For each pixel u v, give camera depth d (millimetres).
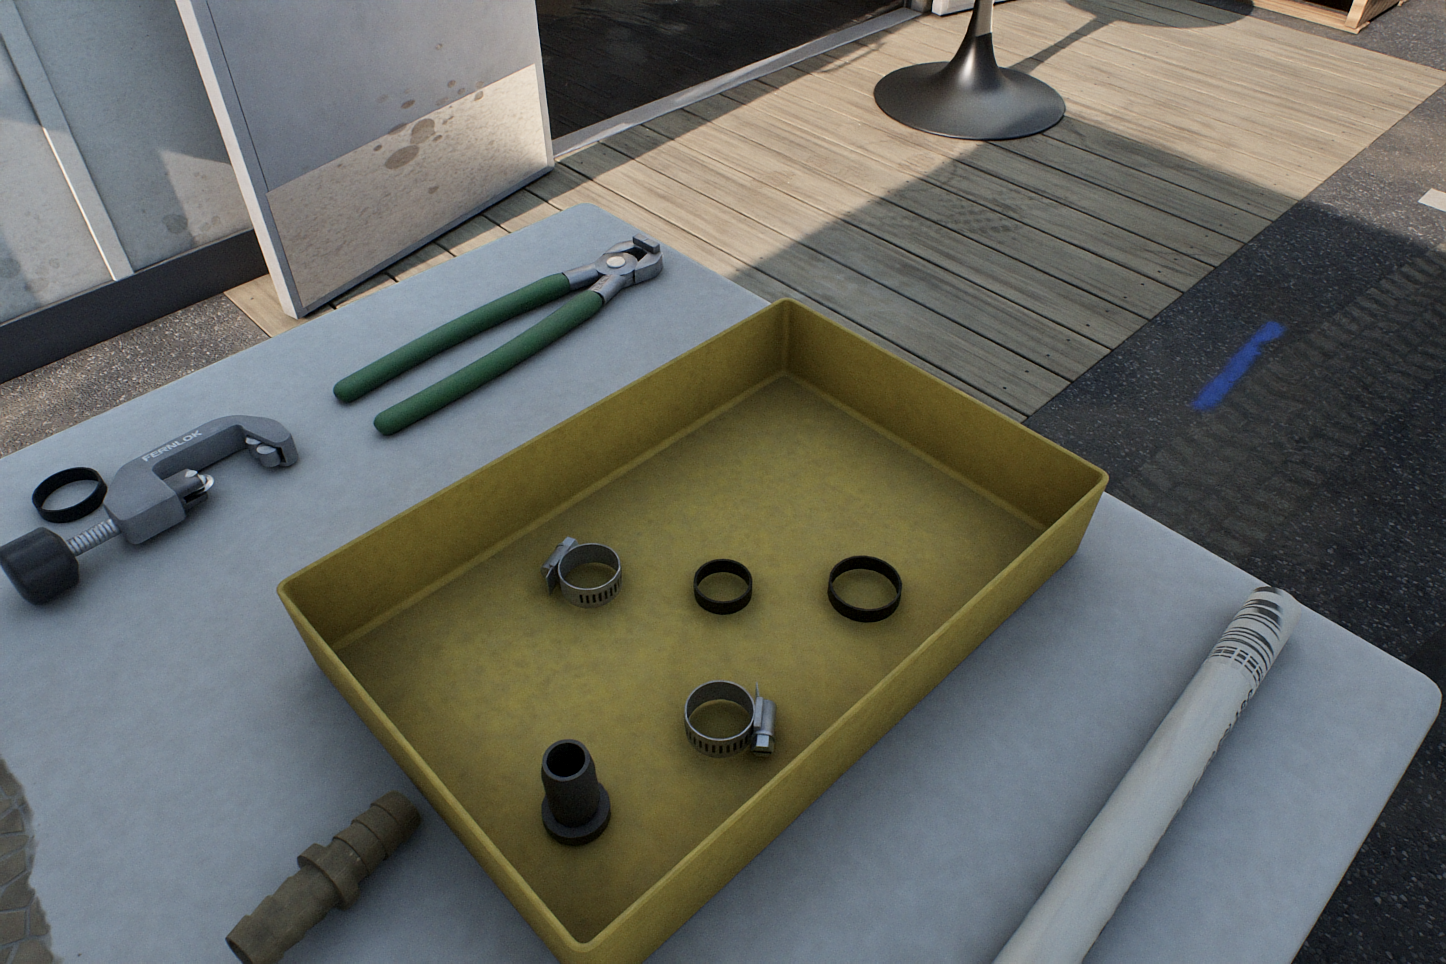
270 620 448
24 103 1682
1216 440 1743
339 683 395
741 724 406
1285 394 1836
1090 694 419
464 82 2113
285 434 513
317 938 346
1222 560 475
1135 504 1629
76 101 1736
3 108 1664
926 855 368
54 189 1781
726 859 341
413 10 1933
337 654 431
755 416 546
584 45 3088
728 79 2878
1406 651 1412
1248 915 350
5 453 1727
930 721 410
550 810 371
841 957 342
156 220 1935
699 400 534
